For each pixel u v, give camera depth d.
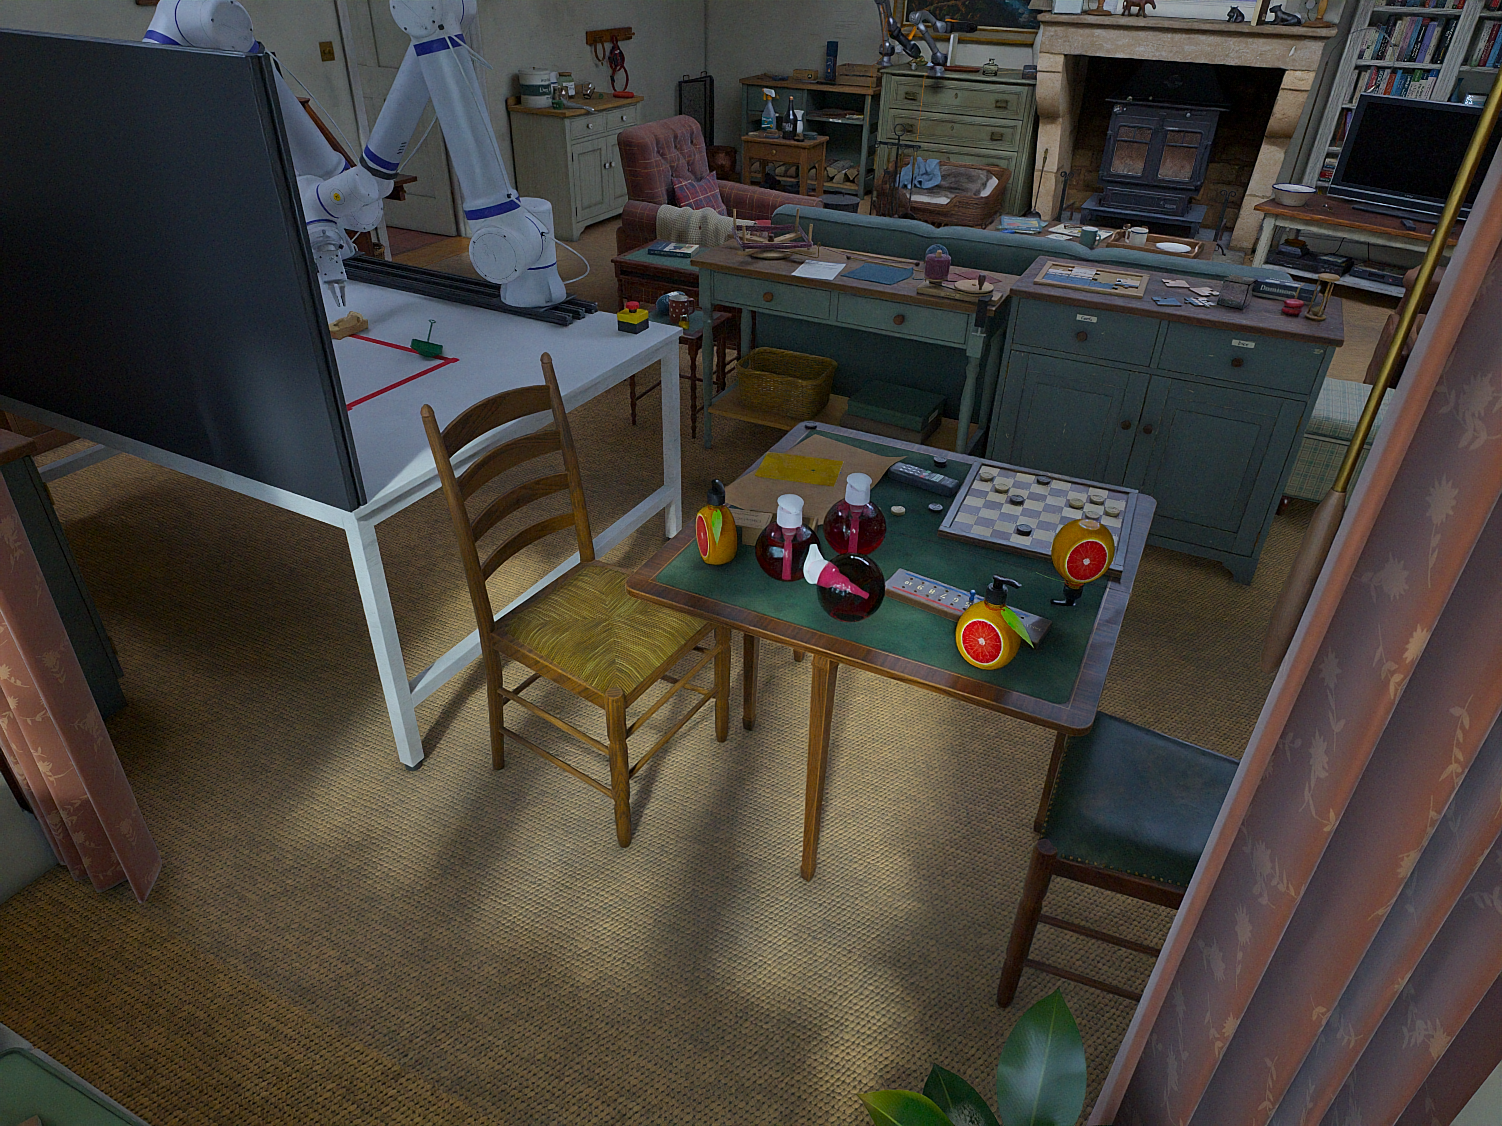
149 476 3.624
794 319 4.004
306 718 2.538
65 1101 1.217
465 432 2.025
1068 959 1.988
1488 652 0.652
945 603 1.751
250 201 1.660
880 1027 1.854
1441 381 0.660
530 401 2.161
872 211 7.483
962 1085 1.064
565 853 2.186
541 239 2.828
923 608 1.760
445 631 2.867
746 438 4.026
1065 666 1.634
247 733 2.485
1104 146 7.235
